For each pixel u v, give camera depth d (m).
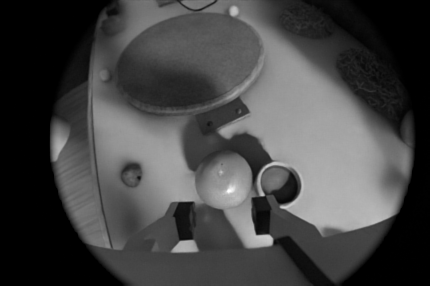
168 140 0.289
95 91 0.352
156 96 0.294
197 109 0.284
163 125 0.303
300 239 0.064
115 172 0.266
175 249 0.215
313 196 0.241
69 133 0.447
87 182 0.380
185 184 0.255
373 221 0.217
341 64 0.343
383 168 0.253
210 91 0.295
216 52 0.342
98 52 0.424
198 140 0.287
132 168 0.252
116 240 0.218
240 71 0.314
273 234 0.087
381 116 0.298
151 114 0.315
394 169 0.250
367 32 0.368
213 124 0.295
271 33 0.419
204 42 0.359
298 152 0.272
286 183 0.209
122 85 0.312
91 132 0.302
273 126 0.295
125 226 0.228
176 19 0.414
